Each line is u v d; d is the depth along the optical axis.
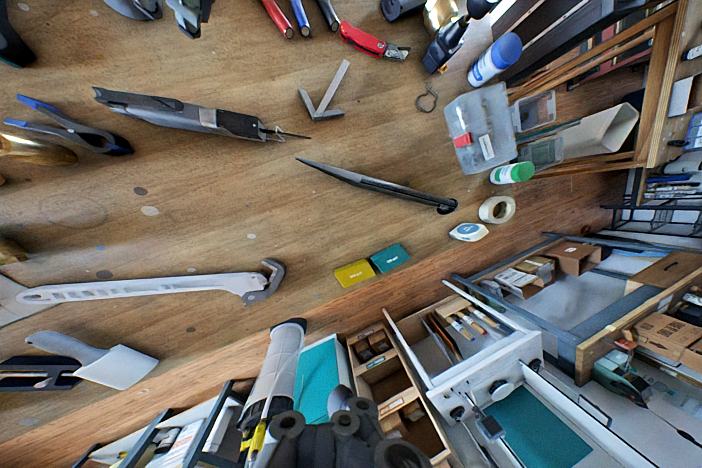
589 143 1.055
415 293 1.637
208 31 0.224
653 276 1.055
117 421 1.211
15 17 0.184
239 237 0.306
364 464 0.053
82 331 0.283
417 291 1.637
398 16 0.265
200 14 0.107
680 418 0.805
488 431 0.699
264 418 0.717
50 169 0.222
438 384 0.892
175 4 0.099
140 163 0.243
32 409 0.296
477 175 0.407
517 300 1.658
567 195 1.825
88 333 0.286
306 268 0.358
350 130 0.304
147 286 0.276
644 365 0.999
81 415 1.133
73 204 0.237
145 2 0.102
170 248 0.283
